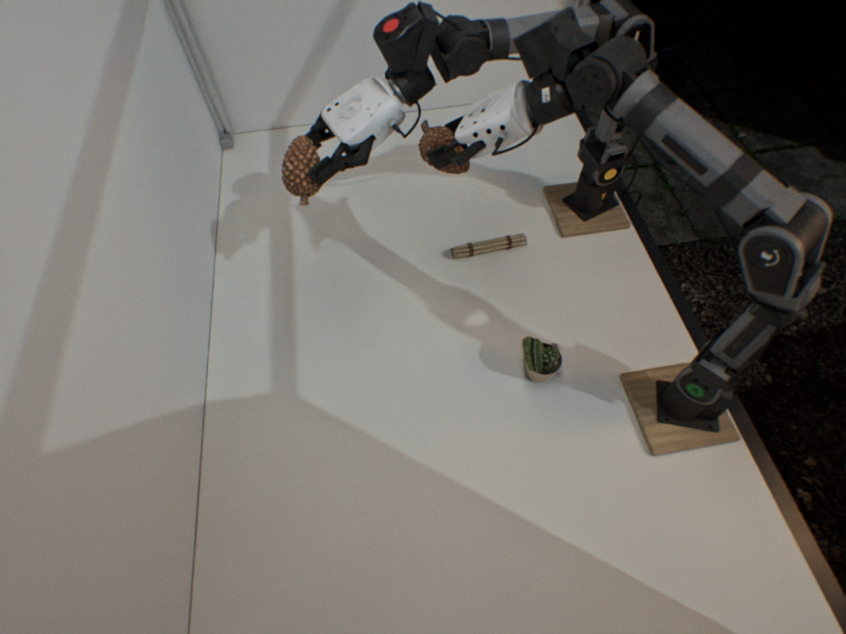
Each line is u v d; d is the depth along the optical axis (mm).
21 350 506
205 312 1035
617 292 1067
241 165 1307
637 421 917
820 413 1724
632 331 1016
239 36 1175
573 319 1035
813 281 602
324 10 1158
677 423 893
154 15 1001
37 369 525
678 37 2554
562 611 763
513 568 796
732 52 2853
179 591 753
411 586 786
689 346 995
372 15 1183
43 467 512
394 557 809
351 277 1107
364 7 1167
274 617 769
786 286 584
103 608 573
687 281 2031
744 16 3059
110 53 792
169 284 881
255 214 1214
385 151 1321
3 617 438
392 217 1197
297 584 792
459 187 1244
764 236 565
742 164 576
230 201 1240
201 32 1155
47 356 543
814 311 1942
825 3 2516
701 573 785
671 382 889
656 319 1030
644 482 860
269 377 984
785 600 763
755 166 579
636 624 752
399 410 940
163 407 790
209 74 1214
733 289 2009
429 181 1258
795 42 2720
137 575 650
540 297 1066
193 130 1131
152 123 912
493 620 759
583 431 910
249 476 883
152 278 819
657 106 588
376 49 1250
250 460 898
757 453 884
